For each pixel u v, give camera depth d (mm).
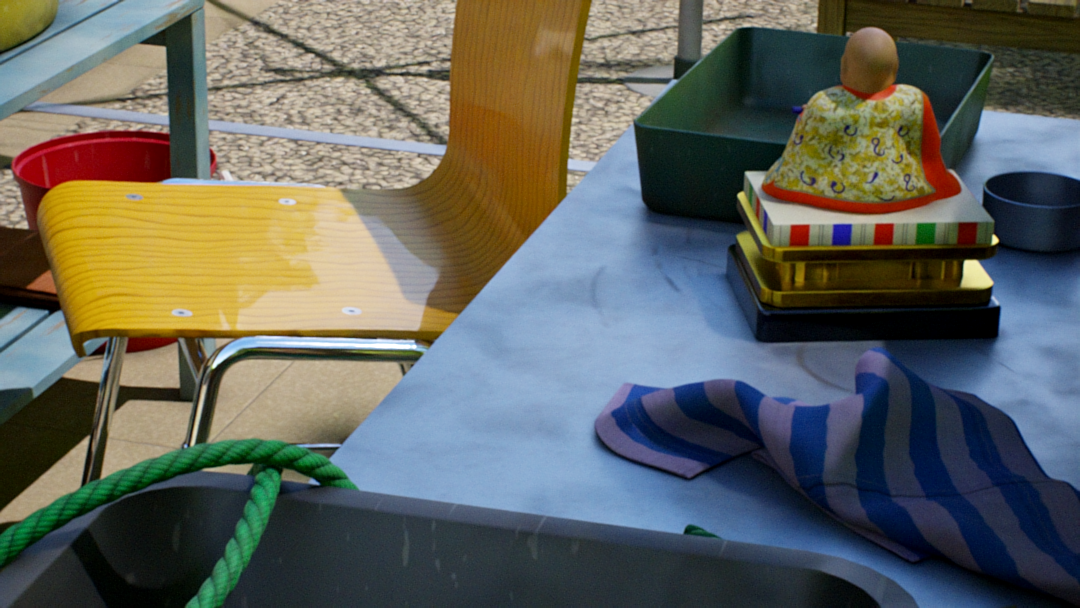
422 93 4490
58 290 2316
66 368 2756
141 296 2258
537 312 1202
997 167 1437
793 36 1522
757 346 1164
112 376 2667
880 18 3107
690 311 1207
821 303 1167
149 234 2437
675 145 1320
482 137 2541
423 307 2323
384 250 2479
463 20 2575
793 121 1507
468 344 1161
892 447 1012
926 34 3096
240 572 667
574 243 1299
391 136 4233
